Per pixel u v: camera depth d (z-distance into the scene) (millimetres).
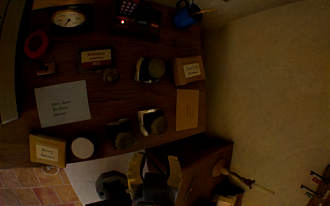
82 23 250
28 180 619
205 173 507
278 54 375
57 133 275
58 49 255
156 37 380
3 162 163
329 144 209
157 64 318
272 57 402
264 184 449
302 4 216
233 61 582
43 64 200
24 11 161
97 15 296
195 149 641
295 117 343
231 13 454
